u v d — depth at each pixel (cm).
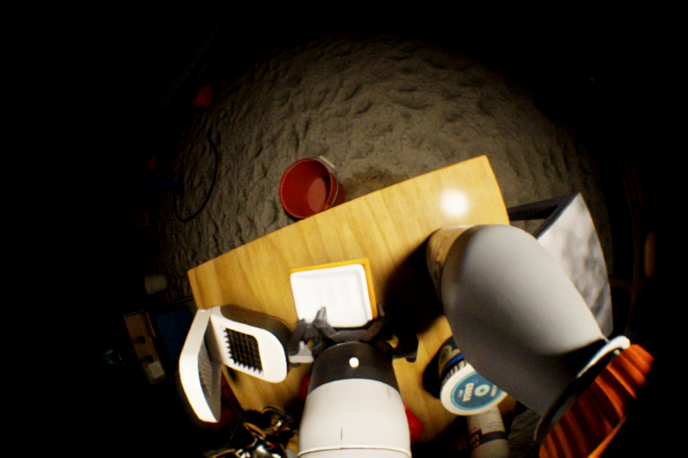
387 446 6.5
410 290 27.5
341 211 30.7
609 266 44.5
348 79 103.6
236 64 142.7
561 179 61.9
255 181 132.7
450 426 24.6
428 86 86.9
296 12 114.9
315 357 17.3
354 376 11.5
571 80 40.3
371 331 19.8
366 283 26.2
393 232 28.0
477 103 77.7
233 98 142.1
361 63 99.5
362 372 11.9
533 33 42.8
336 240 31.2
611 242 43.6
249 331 30.3
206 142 156.1
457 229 13.6
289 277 34.9
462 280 8.3
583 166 52.3
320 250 32.3
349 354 13.9
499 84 69.7
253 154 132.9
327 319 27.9
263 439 27.2
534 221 71.9
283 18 120.6
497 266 6.4
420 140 92.4
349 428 7.6
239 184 139.0
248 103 134.7
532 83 59.0
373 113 100.2
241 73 139.1
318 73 110.7
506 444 10.7
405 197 27.1
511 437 66.4
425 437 26.4
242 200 138.2
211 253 156.3
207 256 159.0
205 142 156.9
